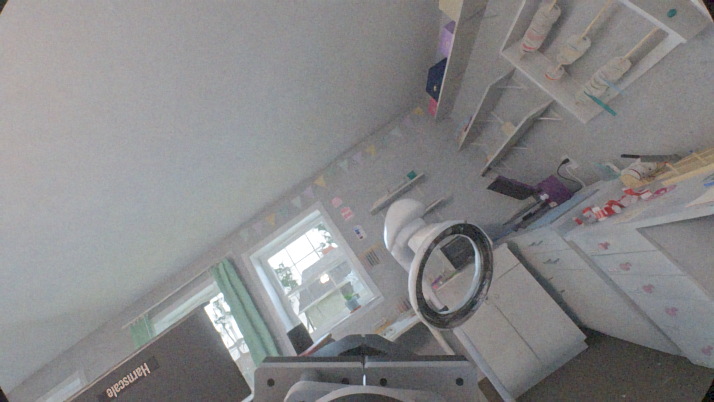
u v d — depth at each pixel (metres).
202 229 2.578
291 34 1.494
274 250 3.101
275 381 0.104
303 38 1.557
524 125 1.823
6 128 1.108
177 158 1.731
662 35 1.091
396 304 2.457
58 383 2.877
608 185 1.474
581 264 1.445
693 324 1.054
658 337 1.280
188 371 0.459
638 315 1.313
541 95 1.753
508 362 1.793
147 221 2.045
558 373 1.752
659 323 1.218
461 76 2.290
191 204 2.183
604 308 1.516
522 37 1.620
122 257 2.222
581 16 1.296
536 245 1.643
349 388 0.081
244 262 2.862
